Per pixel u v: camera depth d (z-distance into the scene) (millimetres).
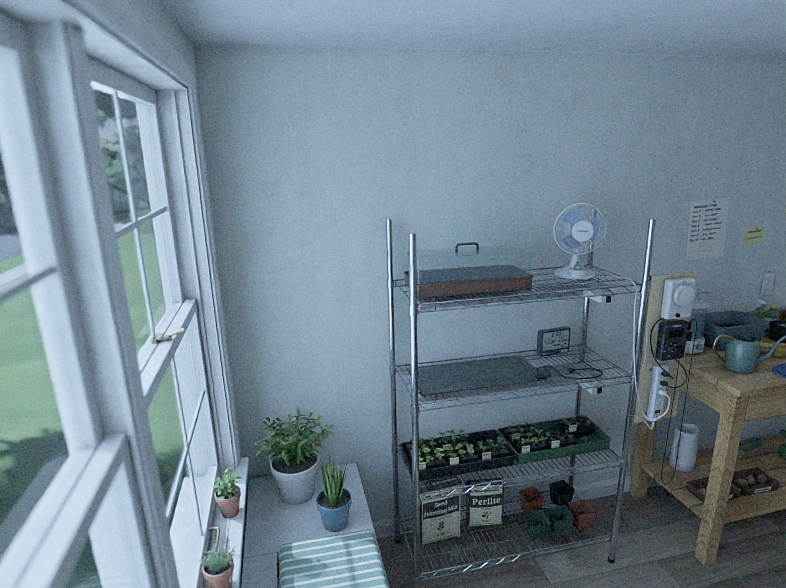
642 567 2206
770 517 2468
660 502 2607
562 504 2381
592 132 2127
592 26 1592
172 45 1327
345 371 2170
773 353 2216
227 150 1839
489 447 2121
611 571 2191
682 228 2350
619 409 2552
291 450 1974
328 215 1980
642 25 1585
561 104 2065
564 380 2083
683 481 2420
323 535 1849
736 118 2259
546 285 1907
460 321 2226
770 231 2467
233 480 1625
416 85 1922
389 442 2310
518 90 2012
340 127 1903
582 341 2324
